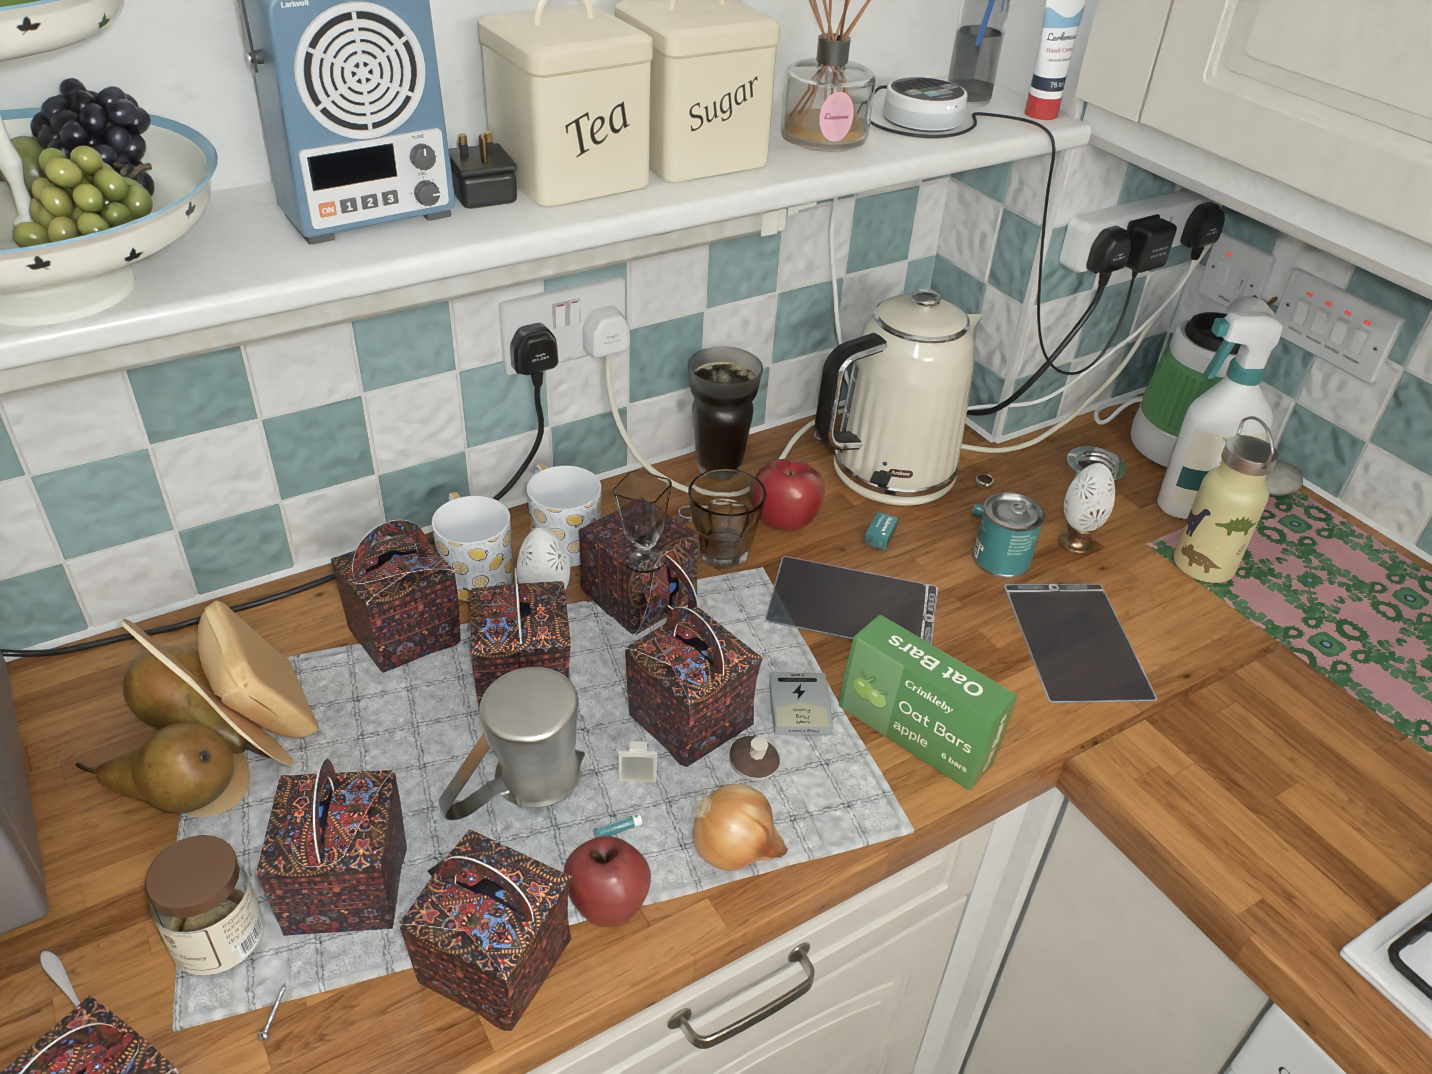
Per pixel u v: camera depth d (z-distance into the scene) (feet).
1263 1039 3.160
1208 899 3.175
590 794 3.330
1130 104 3.774
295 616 3.868
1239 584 4.242
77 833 3.157
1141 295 4.895
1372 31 3.053
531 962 2.691
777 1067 3.902
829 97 3.553
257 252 2.919
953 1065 4.766
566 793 3.256
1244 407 4.228
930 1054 4.777
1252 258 4.656
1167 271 4.884
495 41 3.094
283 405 3.668
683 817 3.282
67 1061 2.362
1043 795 3.681
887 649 3.423
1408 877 3.260
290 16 2.625
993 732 3.283
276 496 3.847
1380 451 4.467
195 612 3.859
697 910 3.064
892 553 4.289
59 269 2.327
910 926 3.816
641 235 3.265
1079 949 3.872
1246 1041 3.399
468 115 3.473
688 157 3.370
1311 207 3.426
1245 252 4.676
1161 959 3.521
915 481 4.427
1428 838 3.371
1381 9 3.017
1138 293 4.862
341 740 3.441
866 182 3.598
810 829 3.271
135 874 3.066
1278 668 3.905
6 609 3.562
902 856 3.290
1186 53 3.544
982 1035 4.612
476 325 3.879
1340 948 3.070
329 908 2.862
